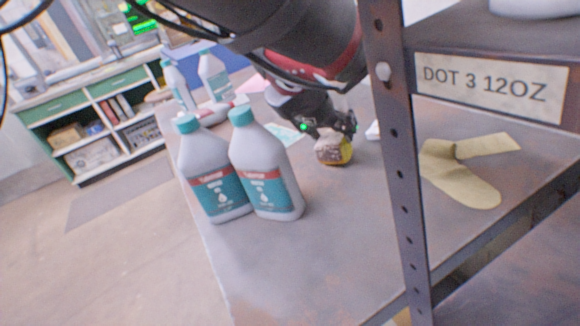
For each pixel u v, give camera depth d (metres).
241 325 0.447
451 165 0.594
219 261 0.563
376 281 0.443
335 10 0.273
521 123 0.655
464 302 0.386
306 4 0.237
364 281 0.448
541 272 0.390
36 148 3.354
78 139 3.042
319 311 0.430
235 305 0.477
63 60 6.681
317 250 0.520
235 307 0.474
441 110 0.772
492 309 0.371
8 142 3.229
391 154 0.246
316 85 0.355
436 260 0.443
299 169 0.736
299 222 0.588
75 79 3.123
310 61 0.311
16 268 2.322
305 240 0.546
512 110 0.145
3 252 2.573
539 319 0.349
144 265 1.940
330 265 0.488
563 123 0.129
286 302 0.456
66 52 5.419
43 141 2.902
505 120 0.665
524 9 0.154
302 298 0.454
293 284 0.478
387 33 0.188
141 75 3.002
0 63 2.988
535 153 0.561
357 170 0.669
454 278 1.169
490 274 0.405
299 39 0.267
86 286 1.934
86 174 3.141
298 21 0.247
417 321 0.366
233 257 0.562
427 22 0.208
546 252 0.409
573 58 0.117
